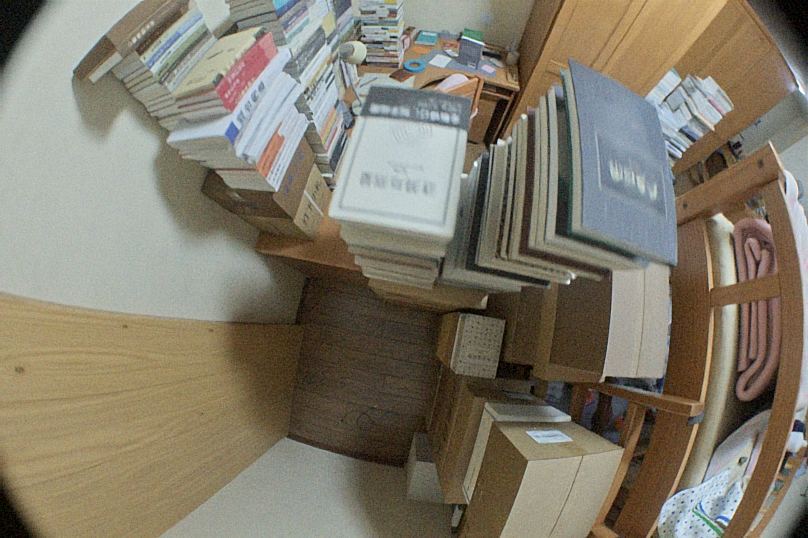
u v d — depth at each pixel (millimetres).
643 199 173
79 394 216
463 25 1268
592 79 180
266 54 359
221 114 355
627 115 177
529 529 338
